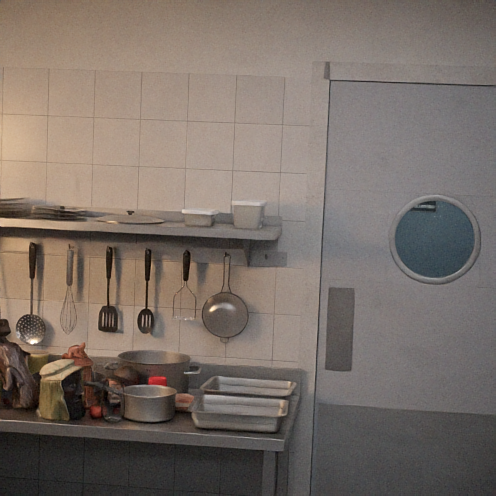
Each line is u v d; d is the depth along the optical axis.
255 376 4.324
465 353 4.243
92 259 4.387
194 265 4.340
